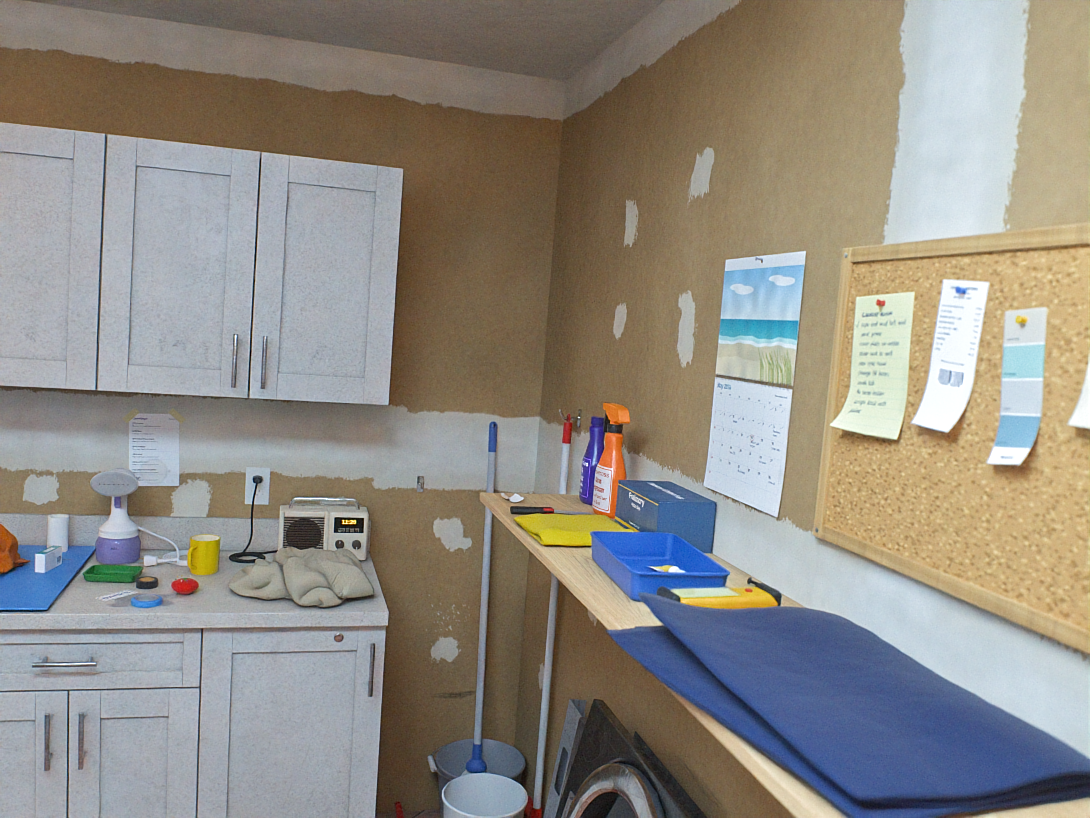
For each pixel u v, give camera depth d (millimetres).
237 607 2185
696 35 1896
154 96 2507
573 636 2487
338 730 2279
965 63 1113
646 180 2133
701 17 1876
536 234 2859
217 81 2548
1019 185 1021
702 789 1701
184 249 2278
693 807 1612
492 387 2875
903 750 848
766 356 1549
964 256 1089
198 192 2273
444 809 2503
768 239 1569
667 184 2010
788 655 1083
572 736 2277
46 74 2424
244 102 2575
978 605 1030
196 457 2647
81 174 2185
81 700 2090
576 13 2210
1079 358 919
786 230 1512
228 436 2666
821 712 910
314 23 2436
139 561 2497
